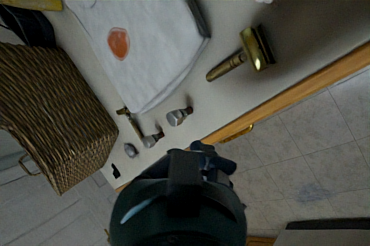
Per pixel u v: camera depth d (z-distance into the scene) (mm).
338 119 1024
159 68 288
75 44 483
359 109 939
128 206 101
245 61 235
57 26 496
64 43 521
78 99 519
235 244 96
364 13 155
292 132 1222
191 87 308
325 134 1104
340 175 1159
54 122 465
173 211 87
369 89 877
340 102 980
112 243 95
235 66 230
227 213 102
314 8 169
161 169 139
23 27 502
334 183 1207
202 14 238
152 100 365
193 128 353
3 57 463
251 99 254
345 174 1137
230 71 253
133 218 95
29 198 1423
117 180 819
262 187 1610
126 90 372
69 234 1495
